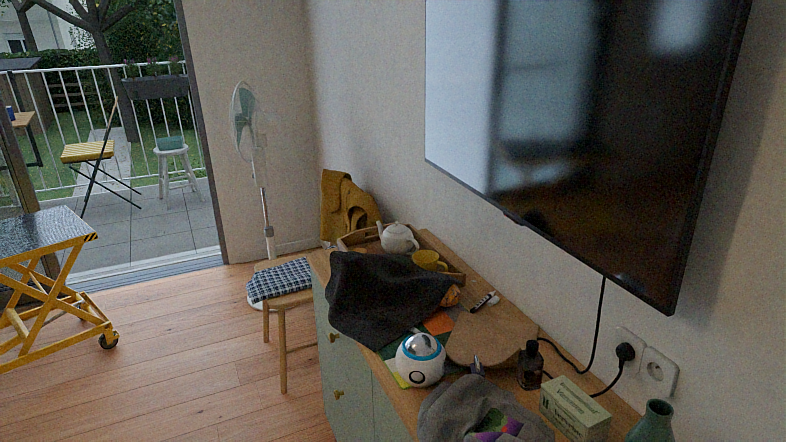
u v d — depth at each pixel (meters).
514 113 1.253
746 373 0.923
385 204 2.390
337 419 1.928
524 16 1.156
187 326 2.872
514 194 1.315
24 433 2.237
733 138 0.863
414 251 1.740
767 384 0.893
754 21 0.803
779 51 0.780
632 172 0.964
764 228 0.846
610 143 0.999
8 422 2.295
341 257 1.557
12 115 3.919
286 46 3.094
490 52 1.296
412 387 1.249
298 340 2.742
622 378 1.201
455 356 1.333
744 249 0.882
